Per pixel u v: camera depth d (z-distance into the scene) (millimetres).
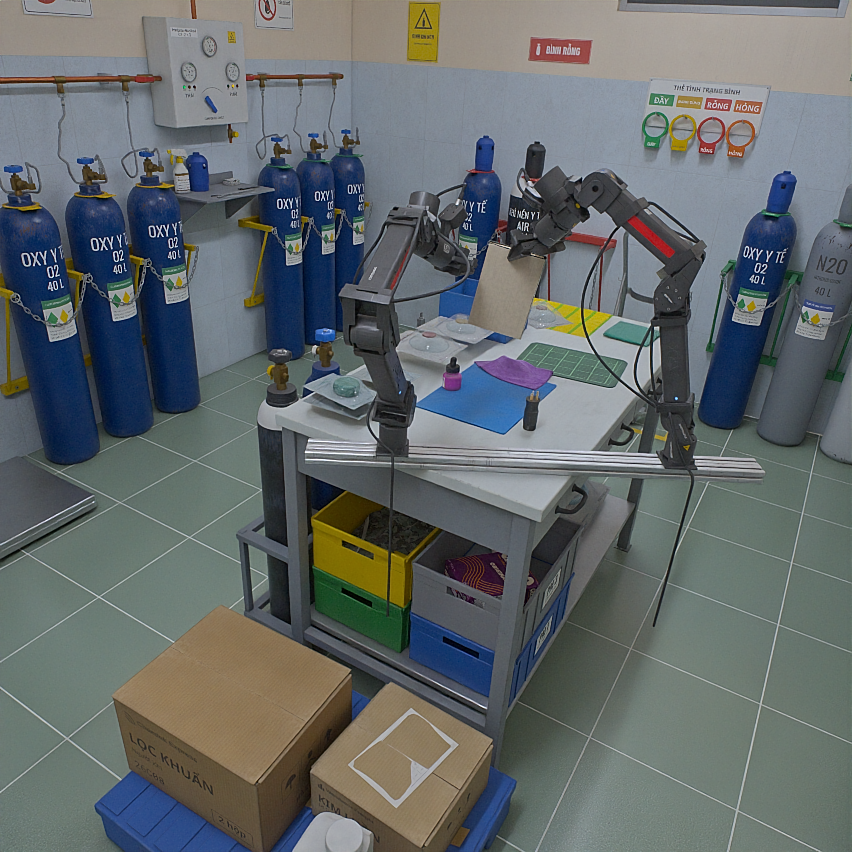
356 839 1274
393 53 4123
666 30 3358
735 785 1879
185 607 2364
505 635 1599
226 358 4080
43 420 2983
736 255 3576
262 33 3630
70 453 3060
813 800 1850
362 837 1278
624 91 3555
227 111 3391
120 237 2948
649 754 1951
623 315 4004
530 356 2093
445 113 4096
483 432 1671
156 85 3140
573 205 1392
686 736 2008
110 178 3127
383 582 1859
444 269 1513
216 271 3823
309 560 2126
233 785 1452
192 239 3620
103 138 3045
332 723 1645
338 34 4115
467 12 3812
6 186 2754
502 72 3836
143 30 3062
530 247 1462
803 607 2511
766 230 3225
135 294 3237
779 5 3174
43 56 2734
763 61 3206
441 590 1754
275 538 2043
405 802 1488
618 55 3508
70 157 2942
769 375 3714
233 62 3321
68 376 2921
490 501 1459
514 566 1506
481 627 1730
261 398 3755
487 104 3947
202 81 3219
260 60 3668
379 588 1877
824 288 3185
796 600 2542
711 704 2113
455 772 1555
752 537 2867
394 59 4134
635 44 3450
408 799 1494
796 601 2537
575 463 1506
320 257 4161
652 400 1439
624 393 1902
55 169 2902
